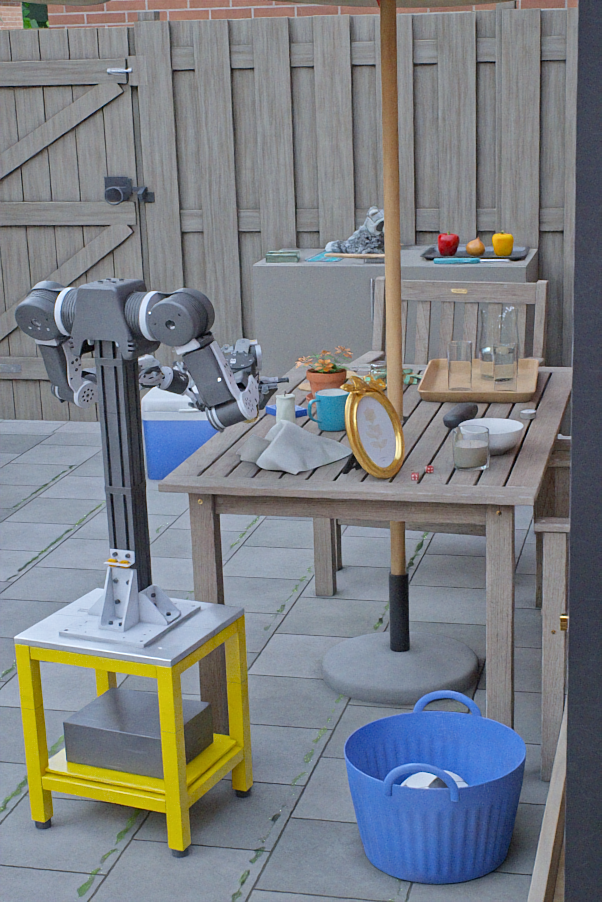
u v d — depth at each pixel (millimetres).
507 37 5899
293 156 6223
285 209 6282
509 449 3568
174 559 5101
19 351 6744
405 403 4088
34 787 3351
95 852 3277
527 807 3411
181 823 3215
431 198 6172
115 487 3219
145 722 3330
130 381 3167
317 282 5852
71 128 6395
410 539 5228
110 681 3559
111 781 3281
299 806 3446
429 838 3064
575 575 1843
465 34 5930
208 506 3466
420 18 5980
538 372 4406
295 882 3138
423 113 6082
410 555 5069
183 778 3204
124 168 6400
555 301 6181
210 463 3574
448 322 5128
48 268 6602
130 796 3251
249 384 3155
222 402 3111
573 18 5827
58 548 5247
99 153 6405
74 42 6293
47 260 6593
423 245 6171
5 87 6412
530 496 3245
